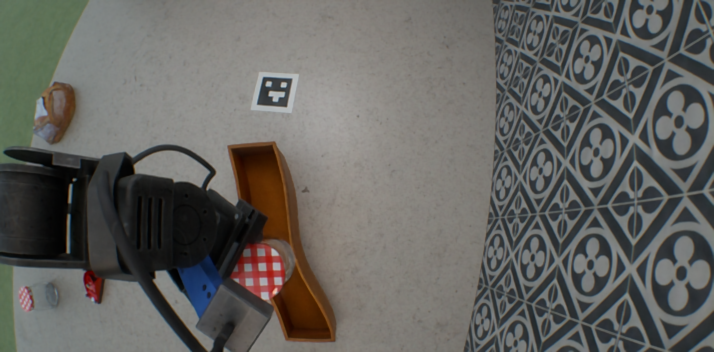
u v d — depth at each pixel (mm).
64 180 145
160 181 154
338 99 597
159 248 152
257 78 605
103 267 126
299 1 635
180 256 170
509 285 428
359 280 547
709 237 115
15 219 107
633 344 166
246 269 304
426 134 587
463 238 558
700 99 128
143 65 615
